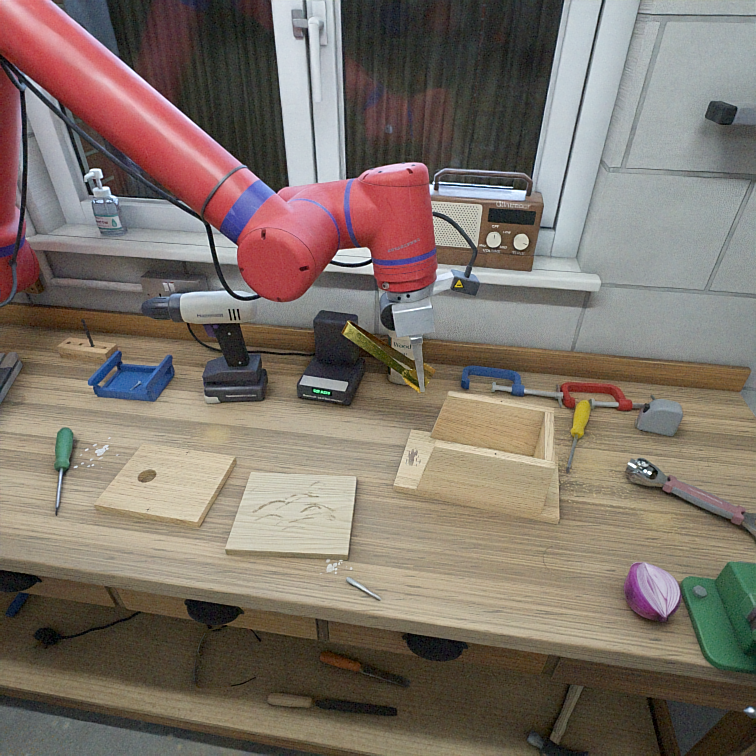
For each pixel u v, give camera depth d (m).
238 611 0.839
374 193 0.703
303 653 1.326
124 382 1.131
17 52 0.576
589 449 0.986
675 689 0.784
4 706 1.424
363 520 0.846
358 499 0.881
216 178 0.619
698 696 0.786
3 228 0.952
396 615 0.716
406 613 0.718
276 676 1.280
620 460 0.963
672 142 0.885
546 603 0.732
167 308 0.967
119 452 0.966
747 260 0.983
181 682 1.267
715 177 0.907
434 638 0.784
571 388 1.125
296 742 1.199
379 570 0.772
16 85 0.681
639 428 1.027
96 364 1.197
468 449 0.805
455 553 0.797
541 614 0.719
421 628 0.720
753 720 0.860
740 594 0.679
